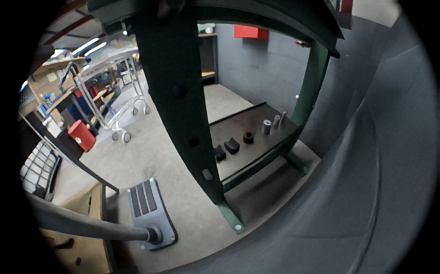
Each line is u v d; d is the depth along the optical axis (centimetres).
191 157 22.5
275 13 8.5
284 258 9.7
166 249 38.2
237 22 17.6
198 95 15.4
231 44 115.5
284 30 23.2
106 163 75.0
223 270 15.2
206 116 18.6
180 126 16.8
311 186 41.9
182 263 33.4
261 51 89.2
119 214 45.7
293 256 8.8
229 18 15.6
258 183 73.4
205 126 19.8
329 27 17.6
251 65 109.9
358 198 7.7
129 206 49.8
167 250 37.8
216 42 136.3
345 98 47.6
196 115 17.3
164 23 6.3
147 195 58.2
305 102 52.4
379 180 5.5
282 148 77.5
